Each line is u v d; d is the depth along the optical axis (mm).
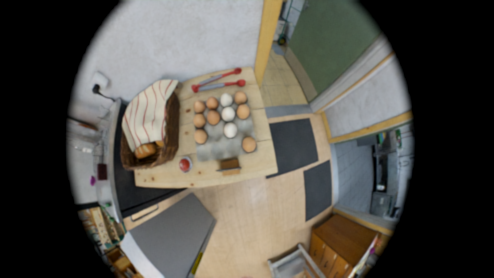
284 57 1317
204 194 985
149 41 130
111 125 185
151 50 163
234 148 315
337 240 406
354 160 1014
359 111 492
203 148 311
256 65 368
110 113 198
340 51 371
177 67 288
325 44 491
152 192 415
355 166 993
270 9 130
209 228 739
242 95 291
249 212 950
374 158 984
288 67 1290
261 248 849
